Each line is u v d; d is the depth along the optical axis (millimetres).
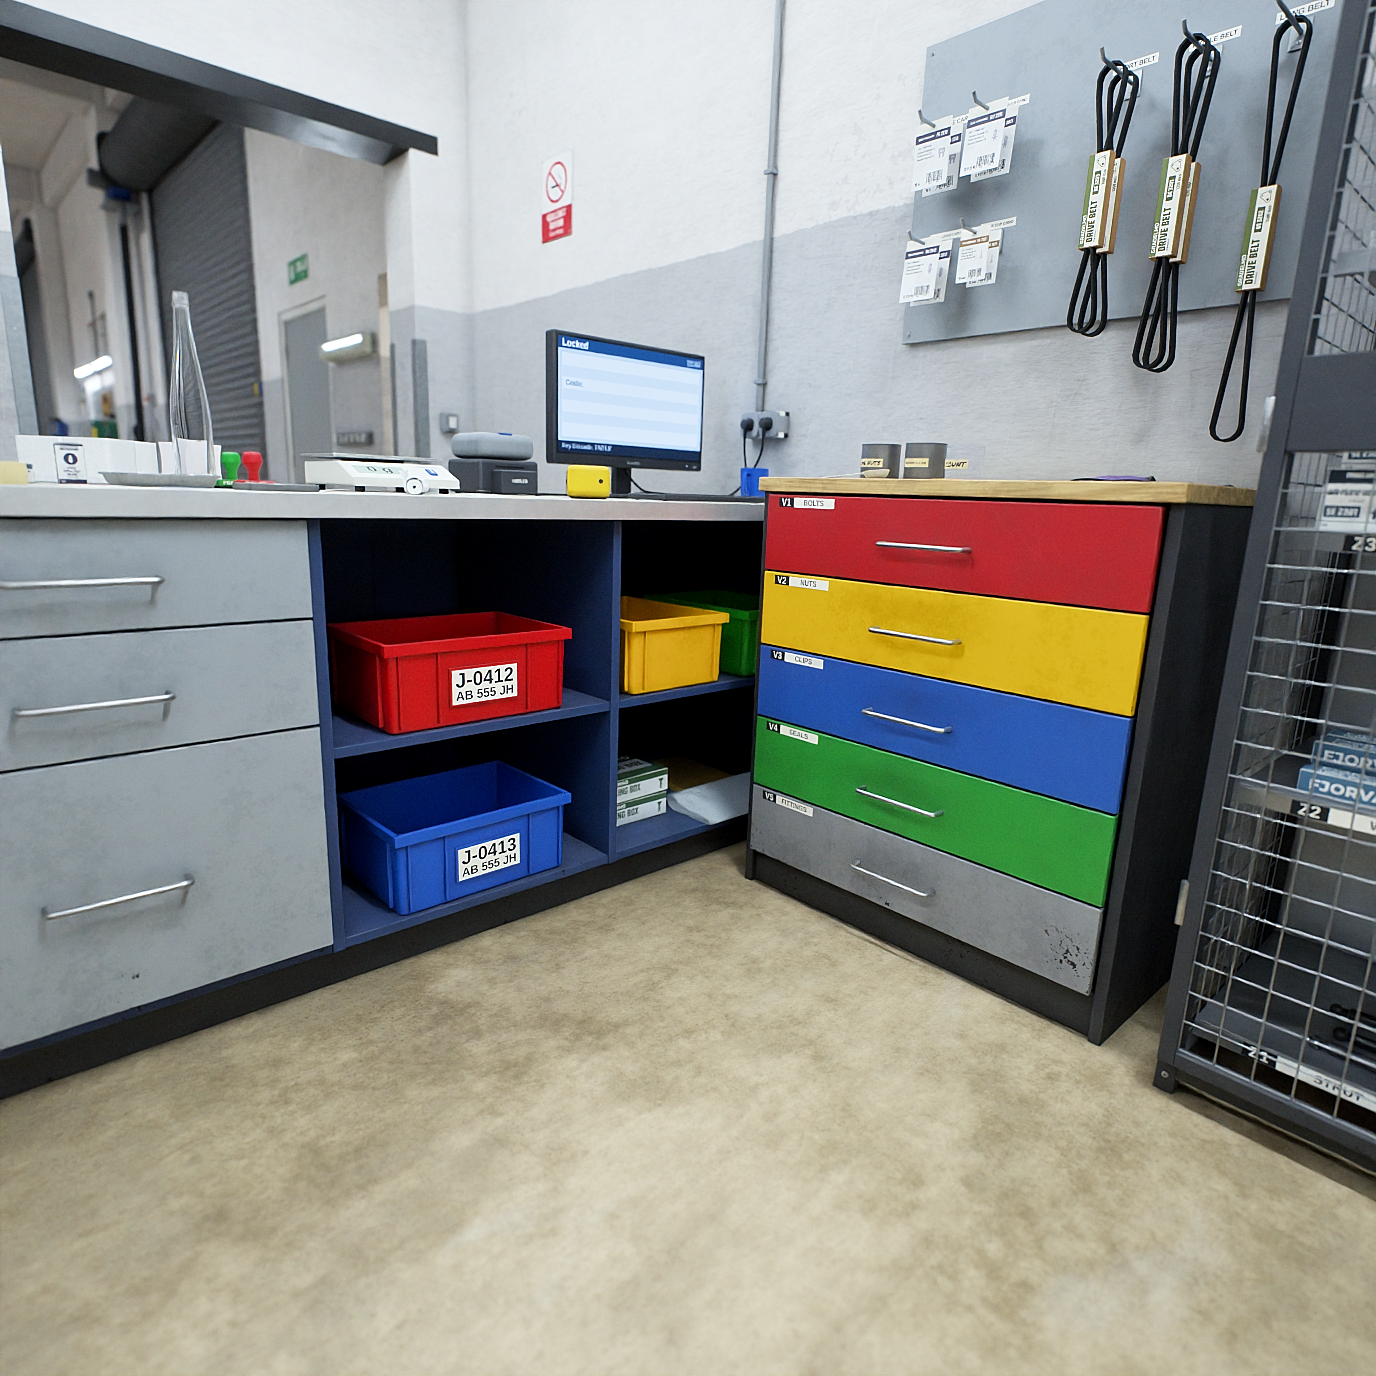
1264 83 1539
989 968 1658
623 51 2762
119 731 1241
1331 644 1555
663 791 2207
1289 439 1137
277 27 2985
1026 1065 1444
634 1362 929
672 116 2639
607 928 1849
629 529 2678
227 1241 1059
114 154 7575
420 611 2262
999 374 1980
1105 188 1659
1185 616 1386
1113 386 1802
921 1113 1323
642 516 1791
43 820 1199
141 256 8549
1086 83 1755
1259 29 1535
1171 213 1580
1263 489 1165
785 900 2006
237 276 6674
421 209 3428
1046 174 1835
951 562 1576
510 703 1717
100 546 1184
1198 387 1687
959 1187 1182
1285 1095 1254
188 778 1314
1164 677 1373
